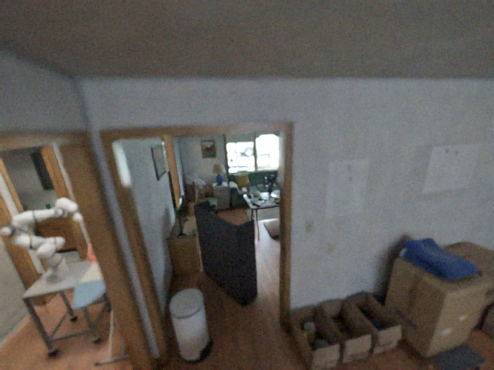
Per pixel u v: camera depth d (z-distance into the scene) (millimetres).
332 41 832
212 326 2263
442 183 2045
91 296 1632
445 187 2072
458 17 684
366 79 1539
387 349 1939
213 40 768
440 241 2314
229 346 2047
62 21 591
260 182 6154
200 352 1939
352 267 2118
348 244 2008
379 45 902
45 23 598
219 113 1378
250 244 2328
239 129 1427
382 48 941
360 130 1658
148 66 1033
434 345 1720
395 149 1792
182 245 2960
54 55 835
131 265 1564
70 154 1156
